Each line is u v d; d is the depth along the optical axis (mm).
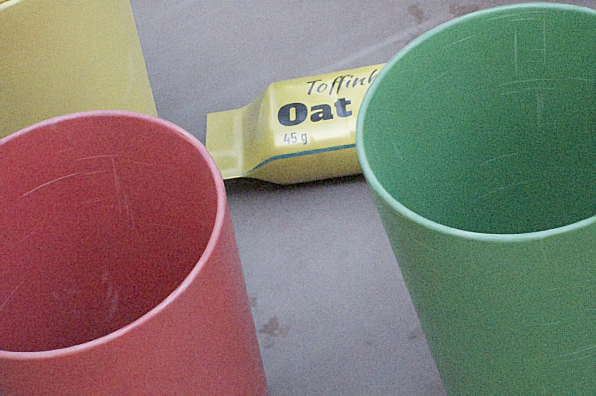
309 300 487
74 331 448
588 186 435
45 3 449
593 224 354
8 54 455
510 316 378
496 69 415
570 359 391
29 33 452
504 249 358
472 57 411
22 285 429
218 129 529
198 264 368
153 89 561
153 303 450
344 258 495
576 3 548
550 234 354
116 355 363
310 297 488
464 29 405
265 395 427
